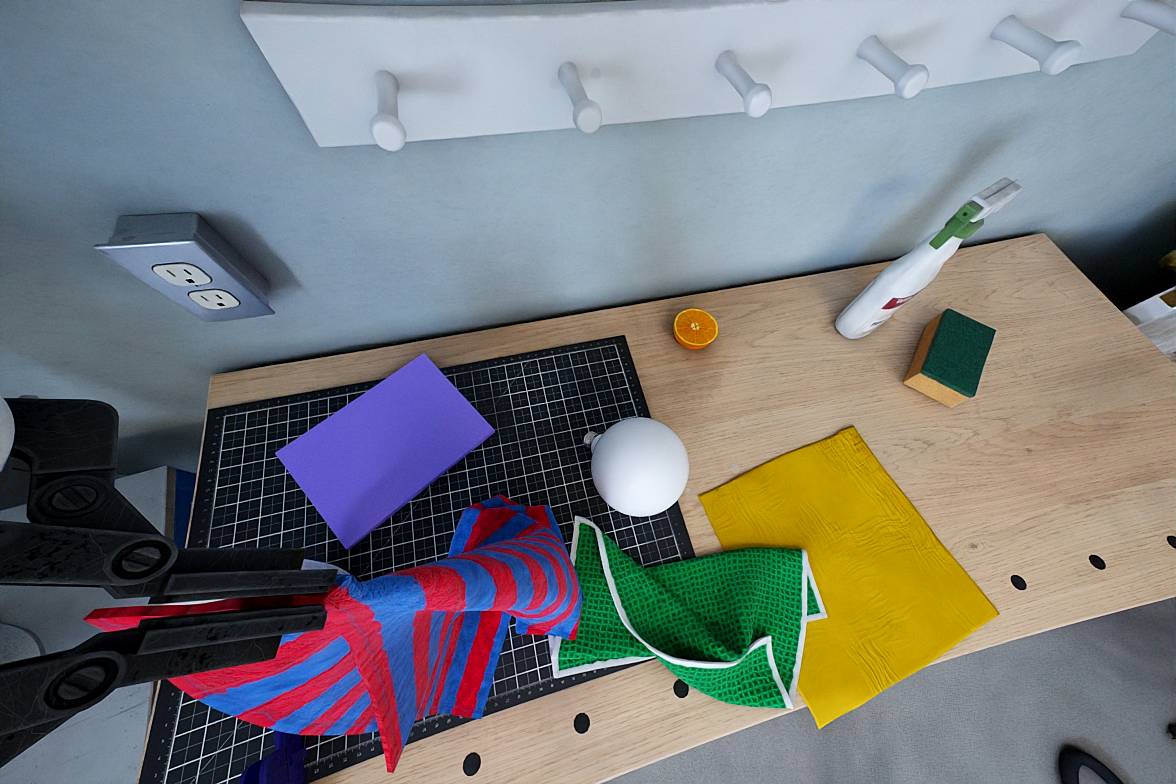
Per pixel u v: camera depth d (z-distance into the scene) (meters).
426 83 0.359
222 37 0.326
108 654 0.110
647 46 0.377
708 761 1.188
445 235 0.524
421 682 0.356
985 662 1.353
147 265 0.419
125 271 0.470
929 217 0.758
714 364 0.697
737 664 0.500
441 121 0.387
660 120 0.462
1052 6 0.456
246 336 0.593
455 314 0.661
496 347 0.678
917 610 0.563
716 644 0.492
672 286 0.743
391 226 0.493
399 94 0.361
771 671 0.515
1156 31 0.523
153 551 0.119
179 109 0.357
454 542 0.531
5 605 0.537
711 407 0.664
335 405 0.614
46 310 0.494
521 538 0.429
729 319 0.738
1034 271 0.840
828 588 0.565
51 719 0.103
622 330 0.710
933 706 1.291
